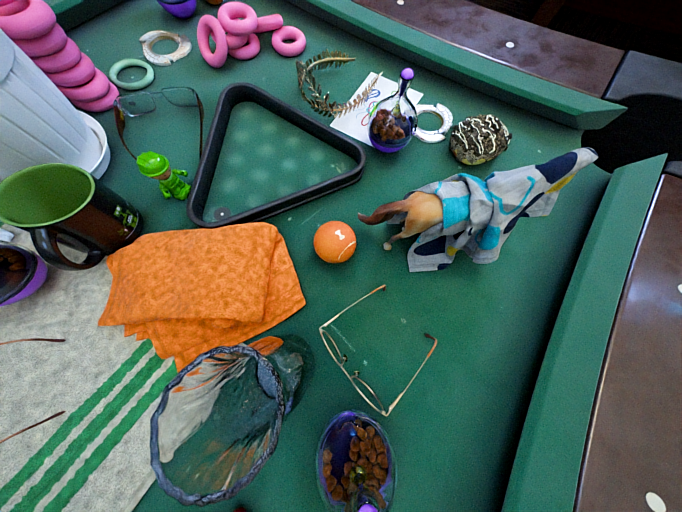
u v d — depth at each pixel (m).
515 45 0.486
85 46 0.513
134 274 0.324
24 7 0.369
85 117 0.424
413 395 0.310
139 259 0.332
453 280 0.364
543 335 0.341
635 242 0.346
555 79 0.455
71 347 0.318
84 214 0.293
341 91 0.499
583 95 0.442
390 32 0.497
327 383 0.312
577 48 0.482
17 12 0.371
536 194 0.263
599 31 1.792
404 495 0.278
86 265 0.320
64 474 0.277
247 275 0.323
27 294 0.317
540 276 0.370
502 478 0.286
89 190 0.350
